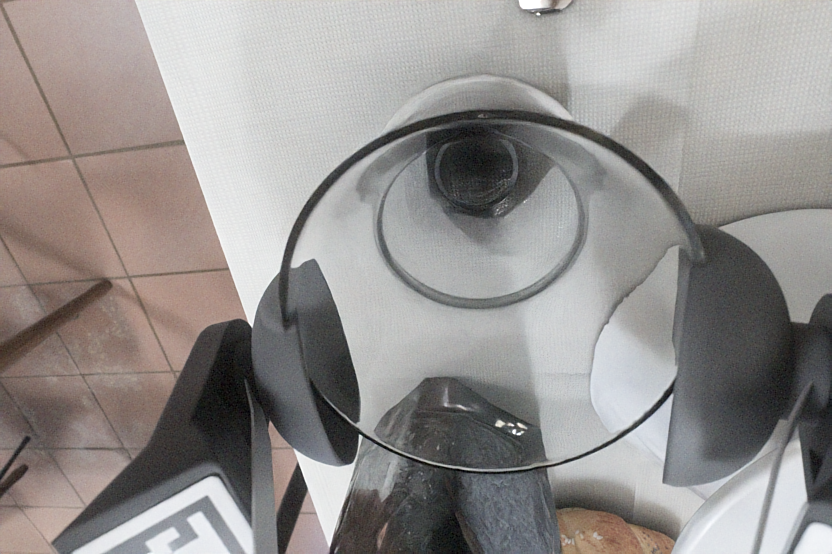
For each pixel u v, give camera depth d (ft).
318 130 0.471
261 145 0.486
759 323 0.179
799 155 0.427
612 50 0.406
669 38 0.396
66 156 3.264
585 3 0.392
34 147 3.256
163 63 0.461
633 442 0.545
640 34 0.398
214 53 0.448
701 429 0.178
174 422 0.211
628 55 0.406
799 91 0.403
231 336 0.276
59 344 4.137
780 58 0.393
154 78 2.930
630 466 0.634
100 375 4.267
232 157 0.496
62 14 2.817
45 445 4.863
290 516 2.635
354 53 0.433
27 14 2.843
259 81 0.455
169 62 0.458
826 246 0.415
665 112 0.424
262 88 0.458
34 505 5.431
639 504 0.666
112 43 2.860
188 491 0.187
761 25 0.384
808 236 0.424
